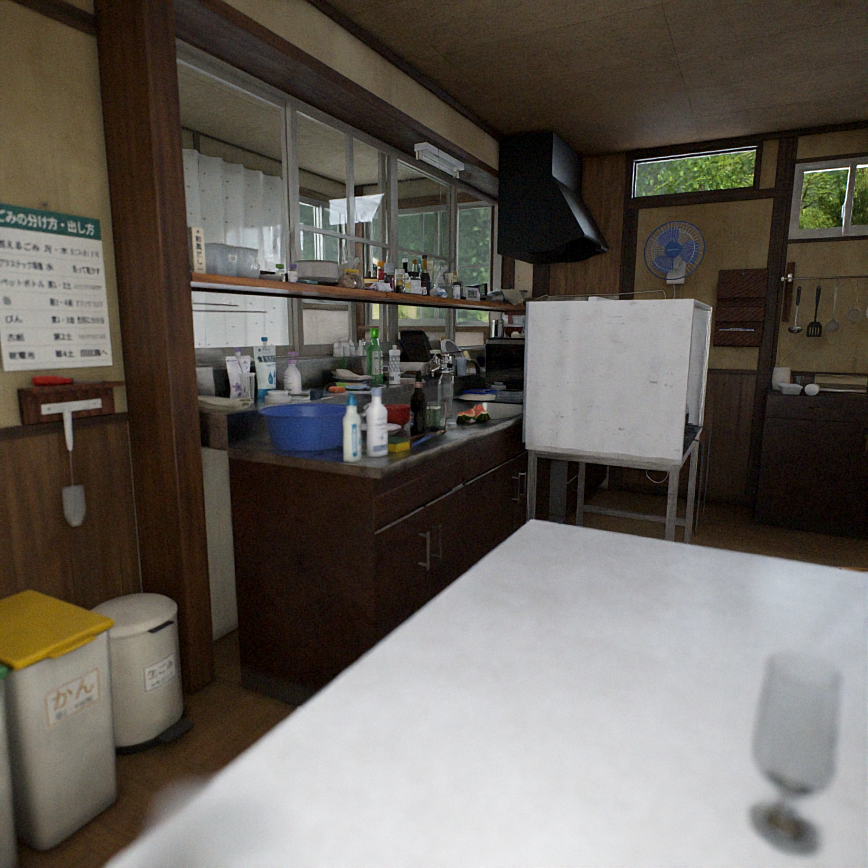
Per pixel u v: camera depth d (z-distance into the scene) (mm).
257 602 1999
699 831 633
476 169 3742
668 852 608
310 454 1862
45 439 1749
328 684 1903
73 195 1761
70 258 1759
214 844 172
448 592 1202
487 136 3772
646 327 2329
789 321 3963
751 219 3977
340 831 631
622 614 1113
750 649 994
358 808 662
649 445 2377
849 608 1141
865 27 2494
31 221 1657
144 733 1767
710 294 4156
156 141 1741
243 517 1970
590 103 3351
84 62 1757
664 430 2356
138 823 1513
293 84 2442
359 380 2807
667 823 644
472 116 3518
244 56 2191
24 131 1632
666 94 3218
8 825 1339
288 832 630
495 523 2603
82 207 1787
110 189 1847
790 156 3822
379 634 1808
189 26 1974
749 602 1164
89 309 1822
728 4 2322
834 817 652
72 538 1845
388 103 2769
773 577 1282
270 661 2012
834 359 3878
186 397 1909
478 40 2622
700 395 3160
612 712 829
